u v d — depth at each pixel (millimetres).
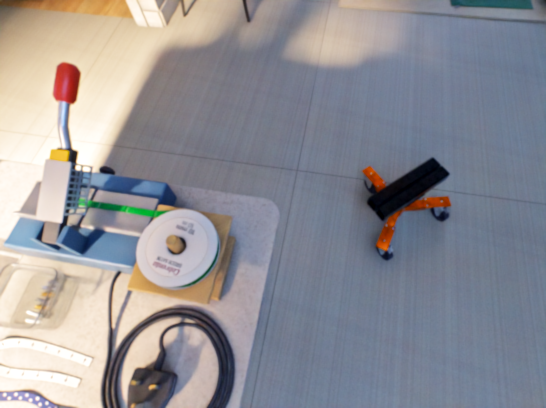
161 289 401
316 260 1250
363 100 1608
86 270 474
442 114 1553
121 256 428
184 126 1568
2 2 2073
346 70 1705
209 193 526
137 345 426
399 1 1943
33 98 1685
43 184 397
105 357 421
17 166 562
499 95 1596
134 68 1763
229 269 469
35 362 421
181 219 425
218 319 438
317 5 1962
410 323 1136
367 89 1640
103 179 483
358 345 1110
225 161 1469
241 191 1397
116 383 404
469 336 1111
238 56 1779
